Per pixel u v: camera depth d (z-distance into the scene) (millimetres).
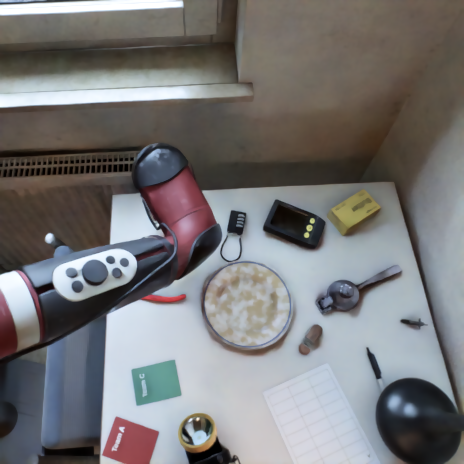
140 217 1014
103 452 803
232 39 990
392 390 782
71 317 497
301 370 862
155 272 557
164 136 1106
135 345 888
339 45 870
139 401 839
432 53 900
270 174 1289
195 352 880
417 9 804
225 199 1031
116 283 529
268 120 1068
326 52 885
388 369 861
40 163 1104
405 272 947
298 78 946
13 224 1302
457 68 829
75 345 844
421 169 977
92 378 899
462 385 860
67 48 992
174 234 594
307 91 983
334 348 880
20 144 1108
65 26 915
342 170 1288
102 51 995
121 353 882
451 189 867
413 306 914
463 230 834
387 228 992
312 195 1032
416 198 1005
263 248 976
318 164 1253
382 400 781
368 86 978
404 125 1046
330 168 1275
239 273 936
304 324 901
